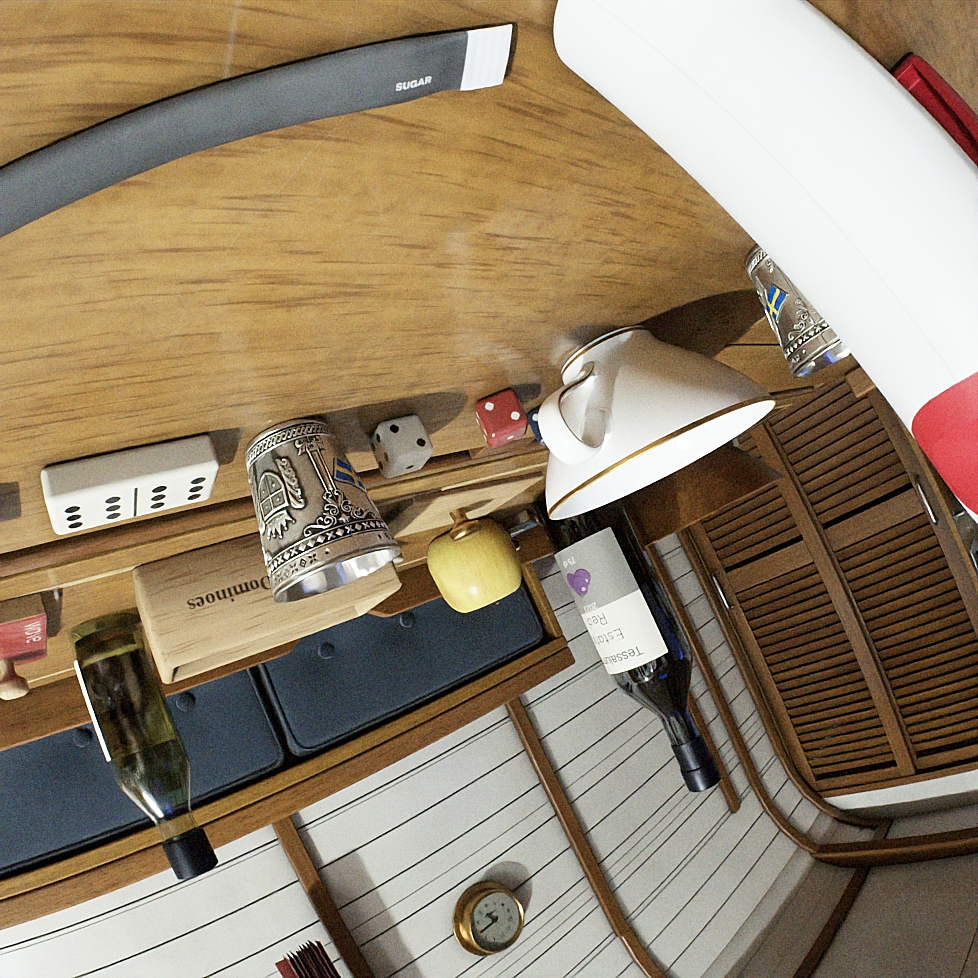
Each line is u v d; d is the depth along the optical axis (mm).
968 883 1127
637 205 153
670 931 1377
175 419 152
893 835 1568
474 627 1122
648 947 1327
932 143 60
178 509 209
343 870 1067
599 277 186
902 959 1025
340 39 73
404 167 106
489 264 153
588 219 150
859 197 66
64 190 67
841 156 65
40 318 93
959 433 73
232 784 777
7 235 73
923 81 117
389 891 1094
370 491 300
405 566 588
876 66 61
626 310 221
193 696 807
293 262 118
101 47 55
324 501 177
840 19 99
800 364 204
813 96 64
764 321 313
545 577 1692
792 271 84
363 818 1139
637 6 70
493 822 1289
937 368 70
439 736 983
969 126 95
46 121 60
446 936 1107
